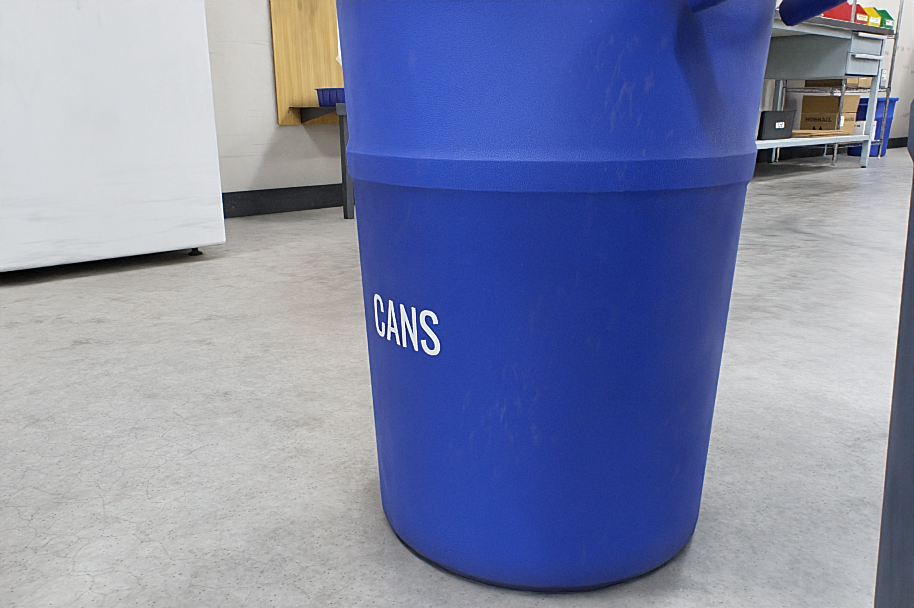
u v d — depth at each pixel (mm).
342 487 821
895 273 1866
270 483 831
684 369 606
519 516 612
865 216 2833
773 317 1480
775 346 1301
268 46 2827
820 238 2365
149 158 1892
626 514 620
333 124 3081
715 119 546
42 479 843
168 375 1168
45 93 1711
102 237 1853
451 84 524
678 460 636
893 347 1295
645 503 626
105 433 961
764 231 2503
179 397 1079
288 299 1631
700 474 686
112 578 665
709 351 629
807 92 5823
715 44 523
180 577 666
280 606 626
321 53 2969
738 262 2005
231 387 1117
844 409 1030
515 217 536
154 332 1393
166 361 1233
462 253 559
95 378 1157
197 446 923
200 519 759
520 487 603
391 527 743
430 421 623
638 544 636
